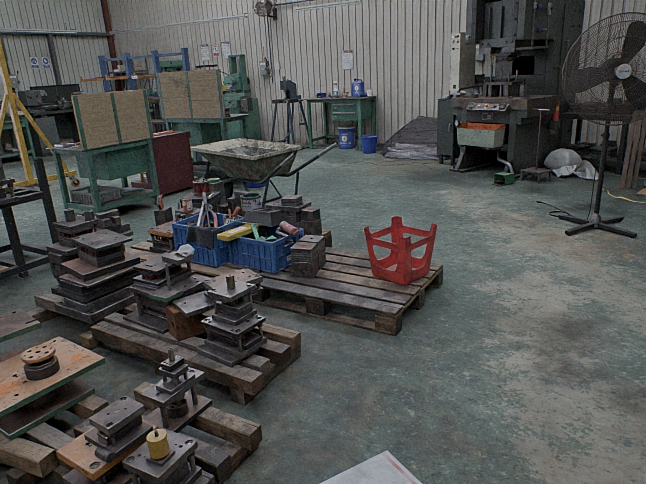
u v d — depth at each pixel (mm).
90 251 2817
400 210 4992
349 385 2309
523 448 1881
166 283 2648
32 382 1954
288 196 4006
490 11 5957
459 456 1860
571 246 3814
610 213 4534
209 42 10235
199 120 6276
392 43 8326
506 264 3552
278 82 9680
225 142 5443
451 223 4508
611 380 2240
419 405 2148
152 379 2440
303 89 9462
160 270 2597
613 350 2463
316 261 3204
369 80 8722
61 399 2045
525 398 2154
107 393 2352
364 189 5912
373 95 8765
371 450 1913
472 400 2161
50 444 1832
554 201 5000
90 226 3110
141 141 5394
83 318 2754
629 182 5267
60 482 1808
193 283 2685
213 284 2488
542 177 6002
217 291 2294
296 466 1857
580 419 2013
